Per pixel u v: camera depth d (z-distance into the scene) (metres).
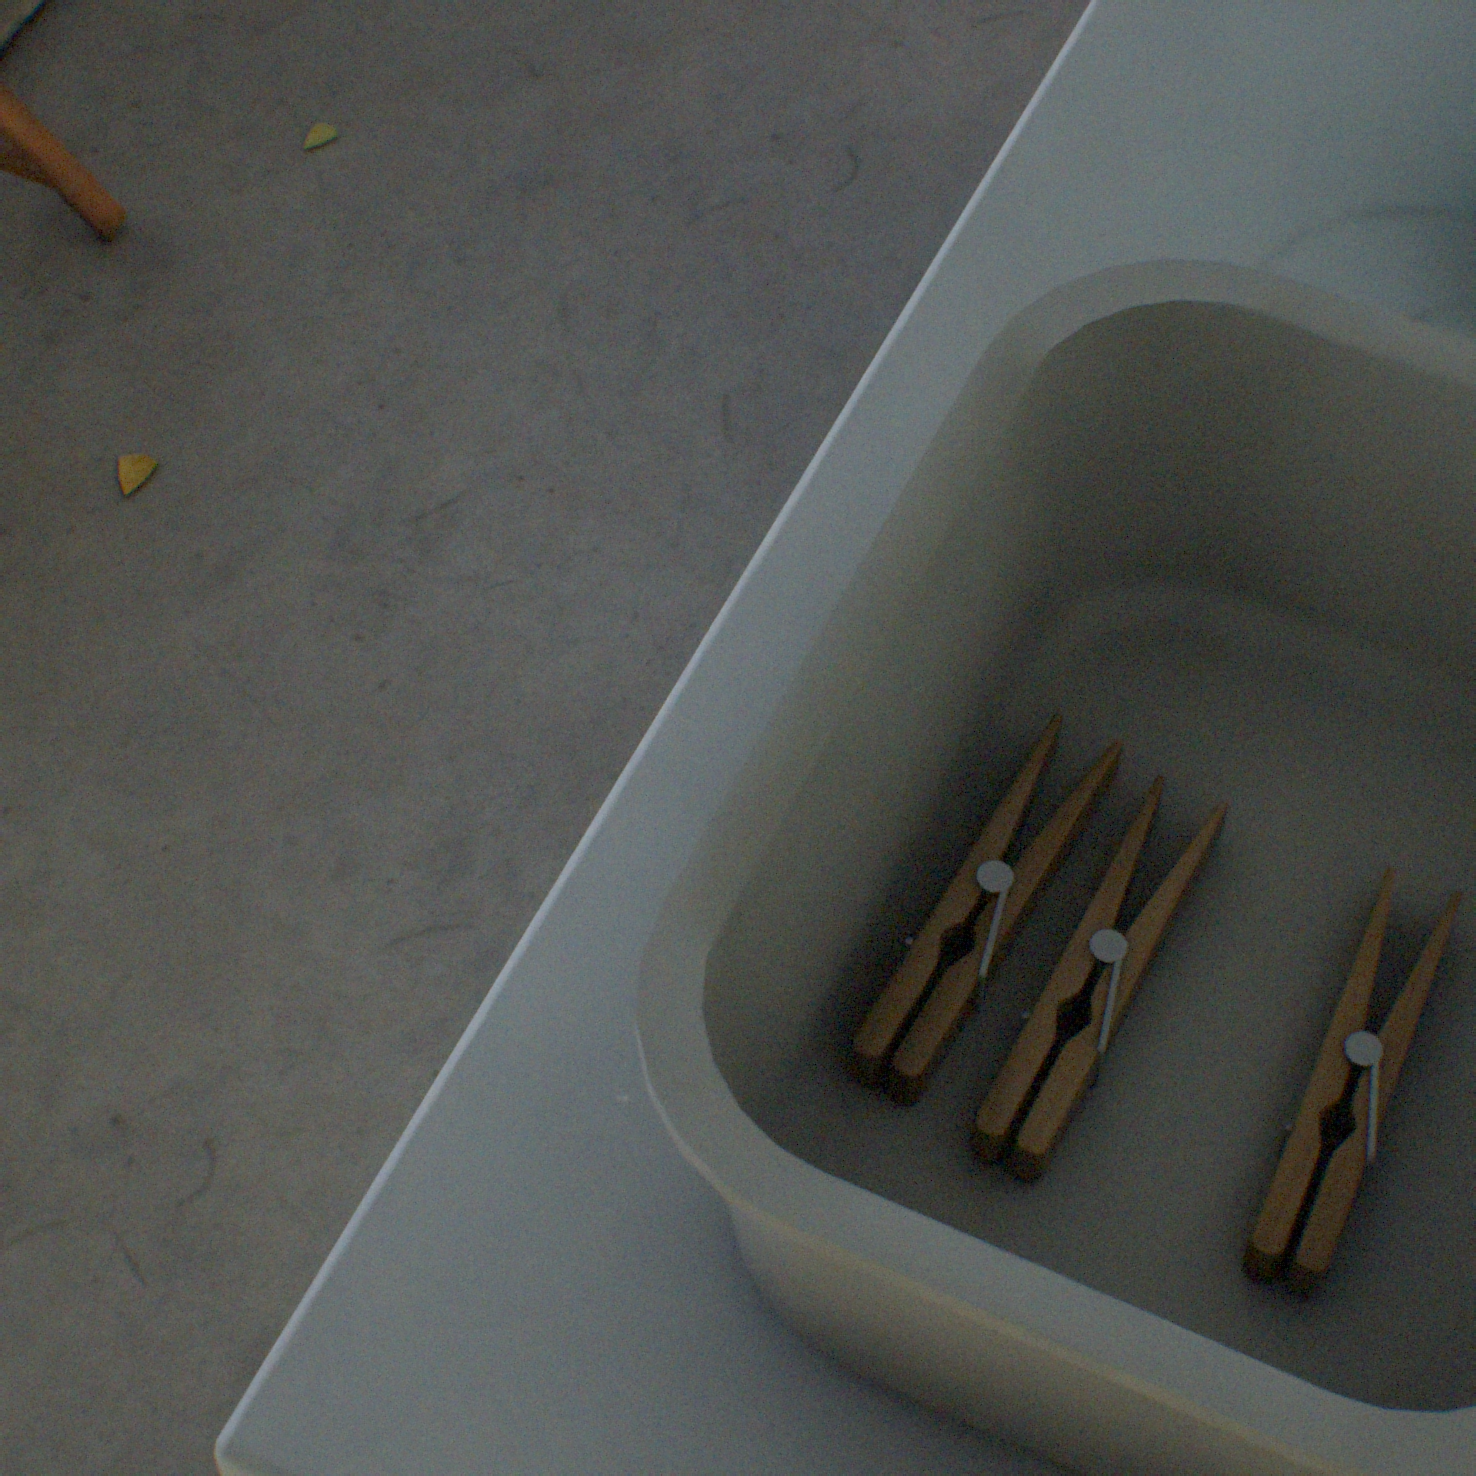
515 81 2.743
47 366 2.548
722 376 2.545
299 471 2.485
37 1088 2.162
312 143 2.696
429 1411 0.446
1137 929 0.476
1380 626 0.512
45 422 2.513
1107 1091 0.473
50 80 2.742
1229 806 0.503
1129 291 0.477
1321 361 0.477
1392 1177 0.464
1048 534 0.503
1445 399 0.471
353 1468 0.441
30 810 2.296
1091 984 0.479
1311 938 0.488
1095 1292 0.381
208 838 2.282
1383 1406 0.444
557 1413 0.446
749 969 0.429
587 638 2.390
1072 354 0.476
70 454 2.494
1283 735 0.511
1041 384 0.472
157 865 2.269
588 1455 0.442
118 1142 2.138
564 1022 0.483
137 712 2.348
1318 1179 0.464
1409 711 0.514
